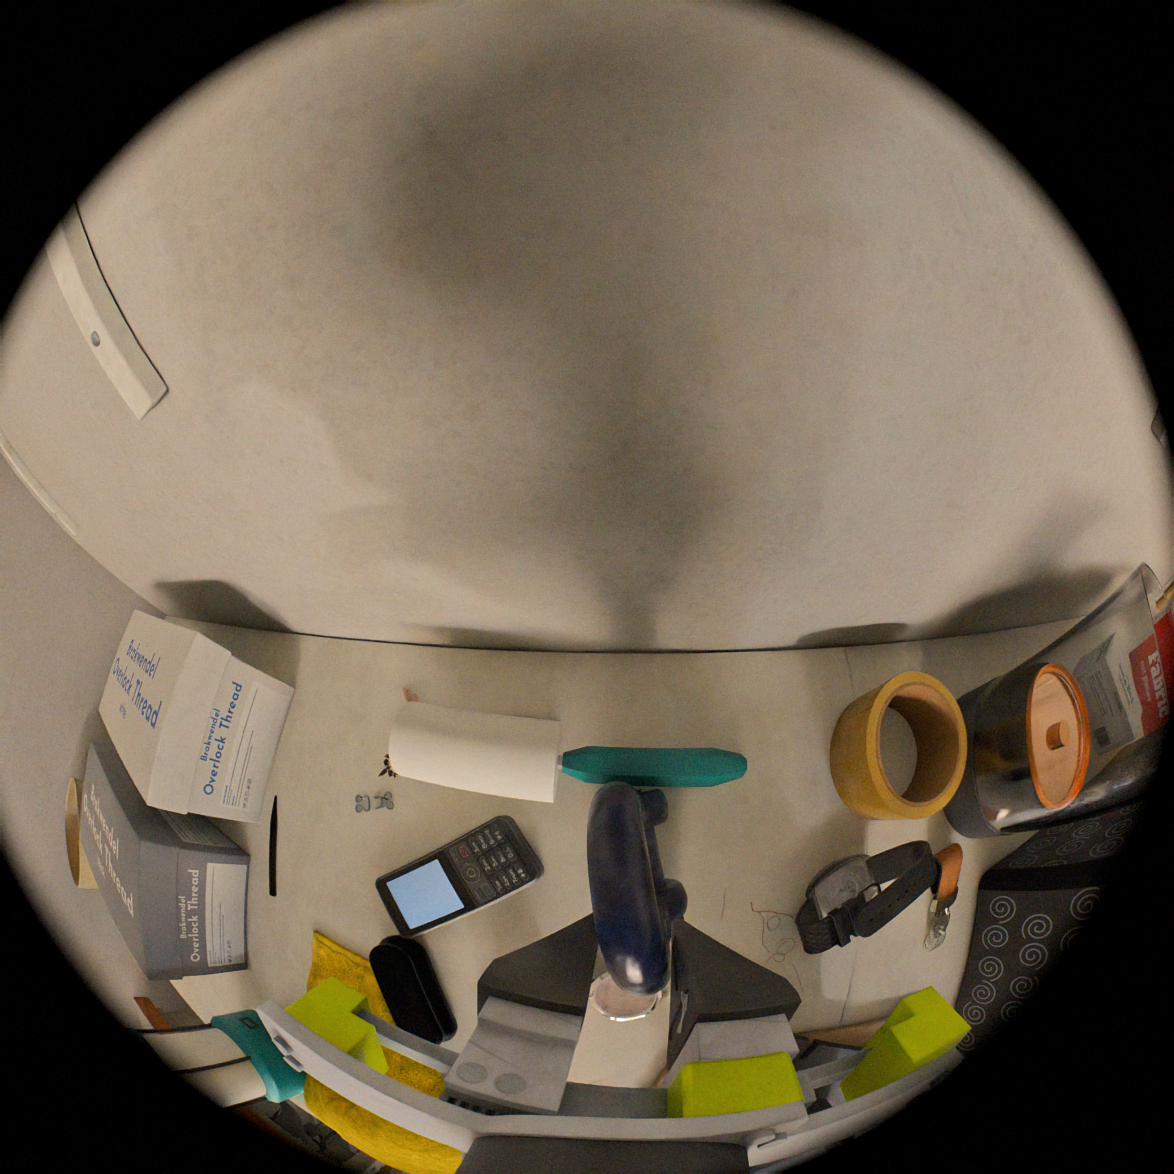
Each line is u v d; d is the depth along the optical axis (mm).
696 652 253
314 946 146
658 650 254
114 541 200
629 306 72
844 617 190
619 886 81
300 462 123
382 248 58
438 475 129
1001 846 85
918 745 164
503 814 208
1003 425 58
